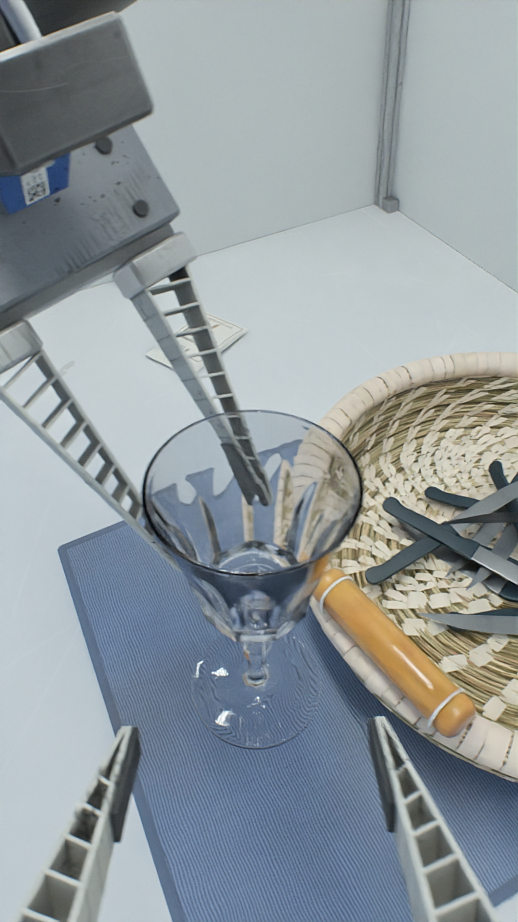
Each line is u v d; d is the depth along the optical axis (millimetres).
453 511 533
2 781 427
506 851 380
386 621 372
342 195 934
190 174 811
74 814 164
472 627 453
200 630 491
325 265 855
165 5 678
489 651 450
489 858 378
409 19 784
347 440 553
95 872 152
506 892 366
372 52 813
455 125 778
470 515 500
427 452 590
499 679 438
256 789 411
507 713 423
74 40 145
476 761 349
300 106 817
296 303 797
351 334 746
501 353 578
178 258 246
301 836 392
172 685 463
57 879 147
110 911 374
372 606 379
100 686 465
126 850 395
